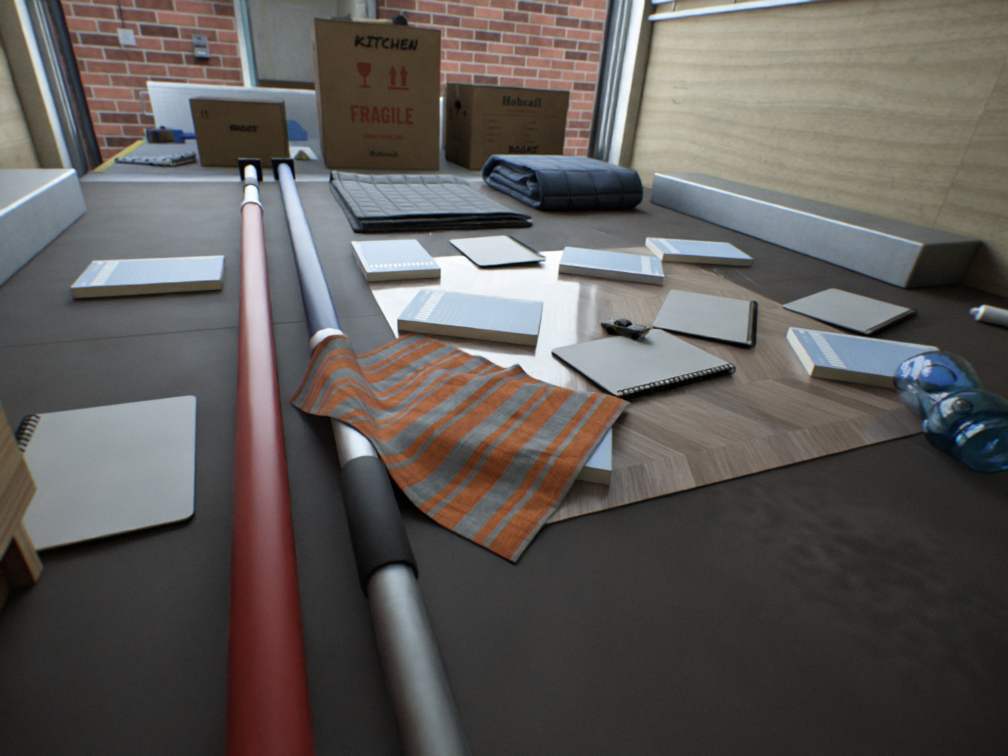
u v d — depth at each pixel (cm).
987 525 50.7
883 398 71.4
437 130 219.1
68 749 29.9
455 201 161.9
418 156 221.4
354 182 173.6
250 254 92.5
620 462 55.6
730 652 37.5
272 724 26.5
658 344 80.9
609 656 36.7
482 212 143.8
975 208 118.5
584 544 45.6
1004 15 110.1
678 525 48.3
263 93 289.6
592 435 56.2
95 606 37.7
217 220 132.9
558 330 84.9
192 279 90.6
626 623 39.0
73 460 50.0
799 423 64.5
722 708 34.0
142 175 178.6
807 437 61.9
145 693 32.7
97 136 360.2
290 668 29.4
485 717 32.7
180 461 51.2
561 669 35.7
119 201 144.4
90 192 151.8
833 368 74.6
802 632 39.3
